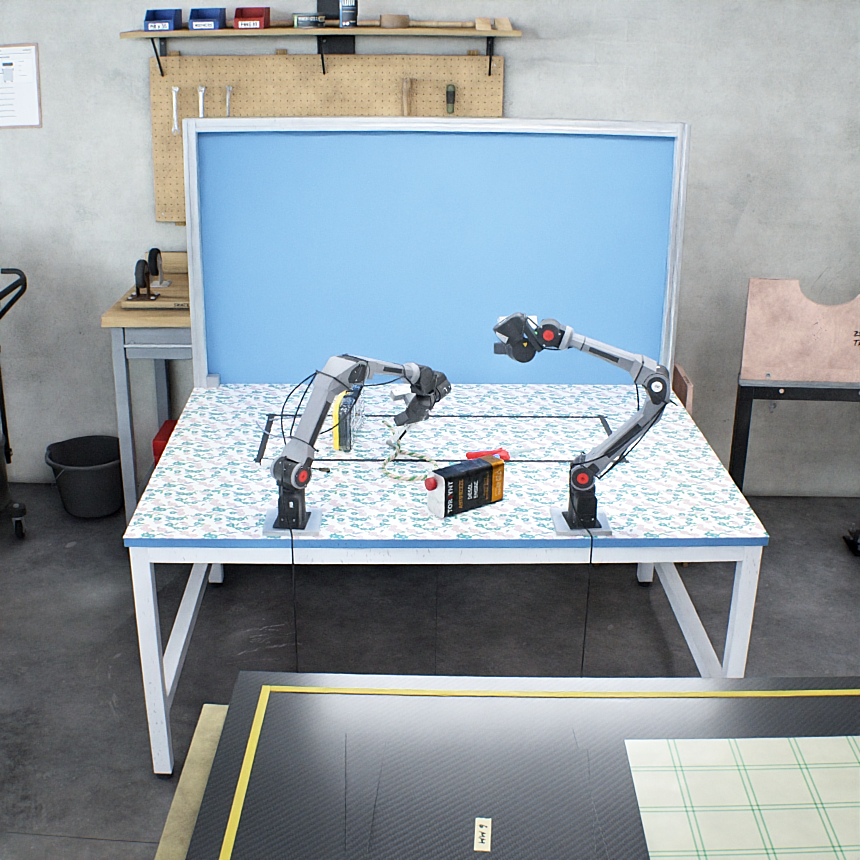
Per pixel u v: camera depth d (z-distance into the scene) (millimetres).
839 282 4499
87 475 4431
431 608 3941
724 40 4178
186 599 3512
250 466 3197
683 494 3053
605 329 3811
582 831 1347
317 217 3656
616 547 2829
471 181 3628
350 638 3753
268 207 3640
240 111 4282
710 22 4156
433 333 3802
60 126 4333
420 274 3731
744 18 4147
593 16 4161
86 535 4411
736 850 1323
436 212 3660
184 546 2789
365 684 1659
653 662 3628
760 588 4078
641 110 4281
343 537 2798
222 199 3627
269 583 4088
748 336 4083
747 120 4283
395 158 3596
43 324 4619
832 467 4781
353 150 3584
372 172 3610
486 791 1419
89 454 4711
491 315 3785
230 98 4265
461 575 4163
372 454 3288
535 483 3112
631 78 4239
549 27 4179
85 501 4488
